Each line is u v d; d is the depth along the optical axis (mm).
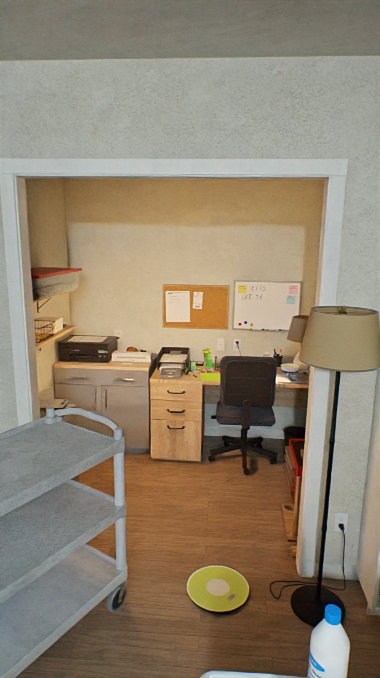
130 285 4122
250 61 1997
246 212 3906
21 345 2355
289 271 3988
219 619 2242
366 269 2155
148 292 4124
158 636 2140
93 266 4109
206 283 4066
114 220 4004
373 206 2090
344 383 2285
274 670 1978
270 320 4084
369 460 2321
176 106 2059
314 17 1634
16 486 1753
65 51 1959
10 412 2460
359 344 1860
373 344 1886
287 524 2979
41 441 2148
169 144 2098
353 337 1857
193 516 3082
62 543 1950
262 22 1677
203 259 4021
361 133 2027
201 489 3420
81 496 2310
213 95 2038
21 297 2300
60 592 2151
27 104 2106
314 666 1029
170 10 1600
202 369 3930
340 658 999
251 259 3990
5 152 2161
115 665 1991
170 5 1566
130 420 3854
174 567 2596
